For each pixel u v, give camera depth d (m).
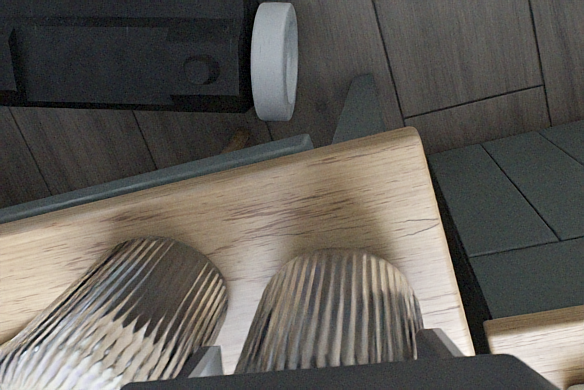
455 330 0.295
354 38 0.954
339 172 0.271
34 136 1.098
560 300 0.443
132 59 0.821
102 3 0.818
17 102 0.874
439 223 0.275
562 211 0.593
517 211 0.624
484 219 0.628
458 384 0.112
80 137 1.087
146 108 0.855
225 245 0.294
